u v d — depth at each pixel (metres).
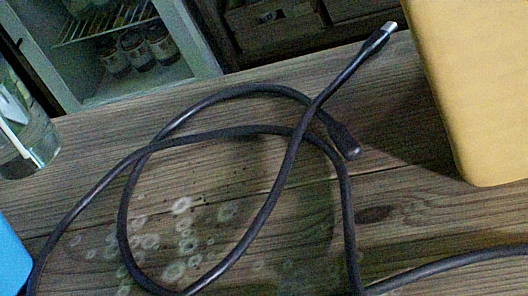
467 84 0.490
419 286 0.513
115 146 0.758
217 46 2.074
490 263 0.505
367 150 0.623
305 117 0.649
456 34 0.467
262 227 0.605
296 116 0.687
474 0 0.453
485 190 0.549
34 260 0.681
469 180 0.548
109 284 0.624
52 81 2.094
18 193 0.763
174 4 1.889
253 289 0.565
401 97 0.653
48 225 0.709
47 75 2.082
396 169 0.596
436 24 0.463
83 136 0.792
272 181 0.639
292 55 2.039
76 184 0.738
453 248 0.525
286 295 0.549
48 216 0.719
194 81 2.042
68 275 0.650
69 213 0.693
